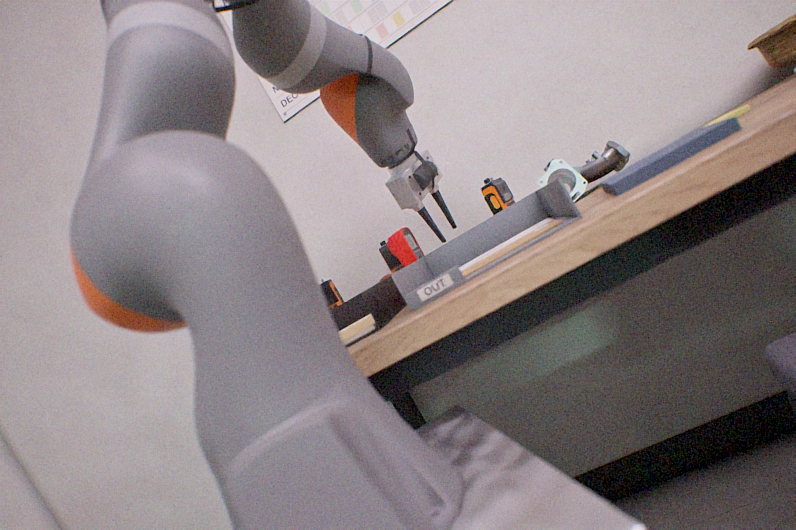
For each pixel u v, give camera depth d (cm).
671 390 127.8
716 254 120.1
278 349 43.5
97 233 42.8
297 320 44.9
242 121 137.9
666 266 122.8
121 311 47.4
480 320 66.5
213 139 45.5
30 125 151.4
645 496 130.3
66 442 170.3
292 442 38.5
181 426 159.8
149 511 168.4
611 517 34.8
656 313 125.2
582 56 118.4
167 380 157.7
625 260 61.6
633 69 116.7
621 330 127.6
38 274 160.4
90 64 143.9
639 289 125.0
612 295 126.5
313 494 38.7
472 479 51.3
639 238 60.9
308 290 46.8
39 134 151.3
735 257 119.4
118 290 45.0
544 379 133.8
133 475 167.1
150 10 52.6
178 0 54.1
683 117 116.4
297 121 134.8
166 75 51.9
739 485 116.5
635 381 129.1
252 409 43.1
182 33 52.5
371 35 126.5
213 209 41.3
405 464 47.1
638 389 129.3
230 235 41.6
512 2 119.3
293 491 38.5
